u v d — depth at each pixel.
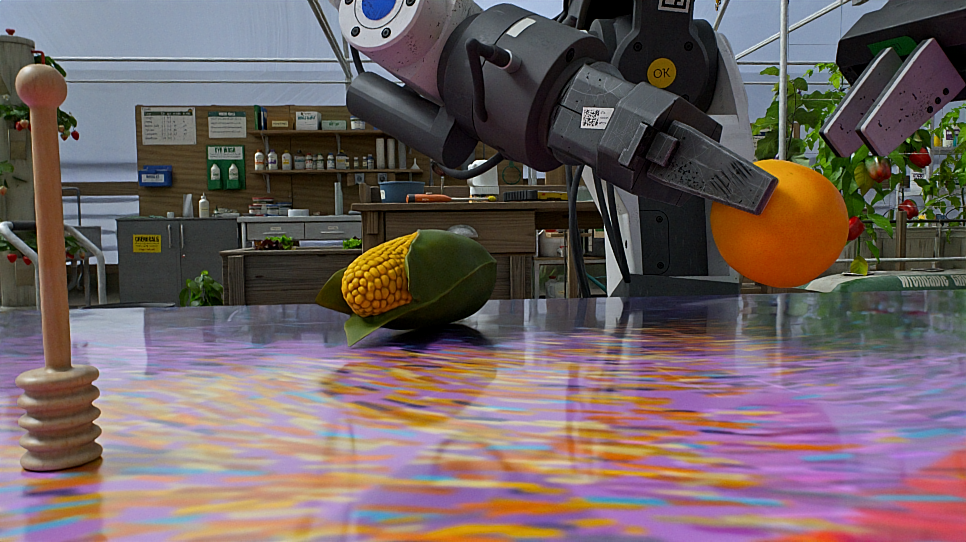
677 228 0.746
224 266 3.463
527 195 2.321
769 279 0.375
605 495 0.175
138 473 0.195
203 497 0.177
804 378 0.302
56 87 0.198
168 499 0.176
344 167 5.925
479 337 0.422
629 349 0.376
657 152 0.372
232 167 5.861
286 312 0.557
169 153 5.895
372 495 0.177
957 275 2.773
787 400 0.265
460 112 0.457
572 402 0.266
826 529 0.154
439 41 0.462
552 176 3.859
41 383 0.195
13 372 0.336
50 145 0.200
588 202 2.243
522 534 0.154
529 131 0.429
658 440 0.219
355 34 0.457
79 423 0.200
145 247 5.479
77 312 0.575
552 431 0.230
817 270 0.366
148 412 0.260
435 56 0.465
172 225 5.486
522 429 0.232
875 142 0.373
